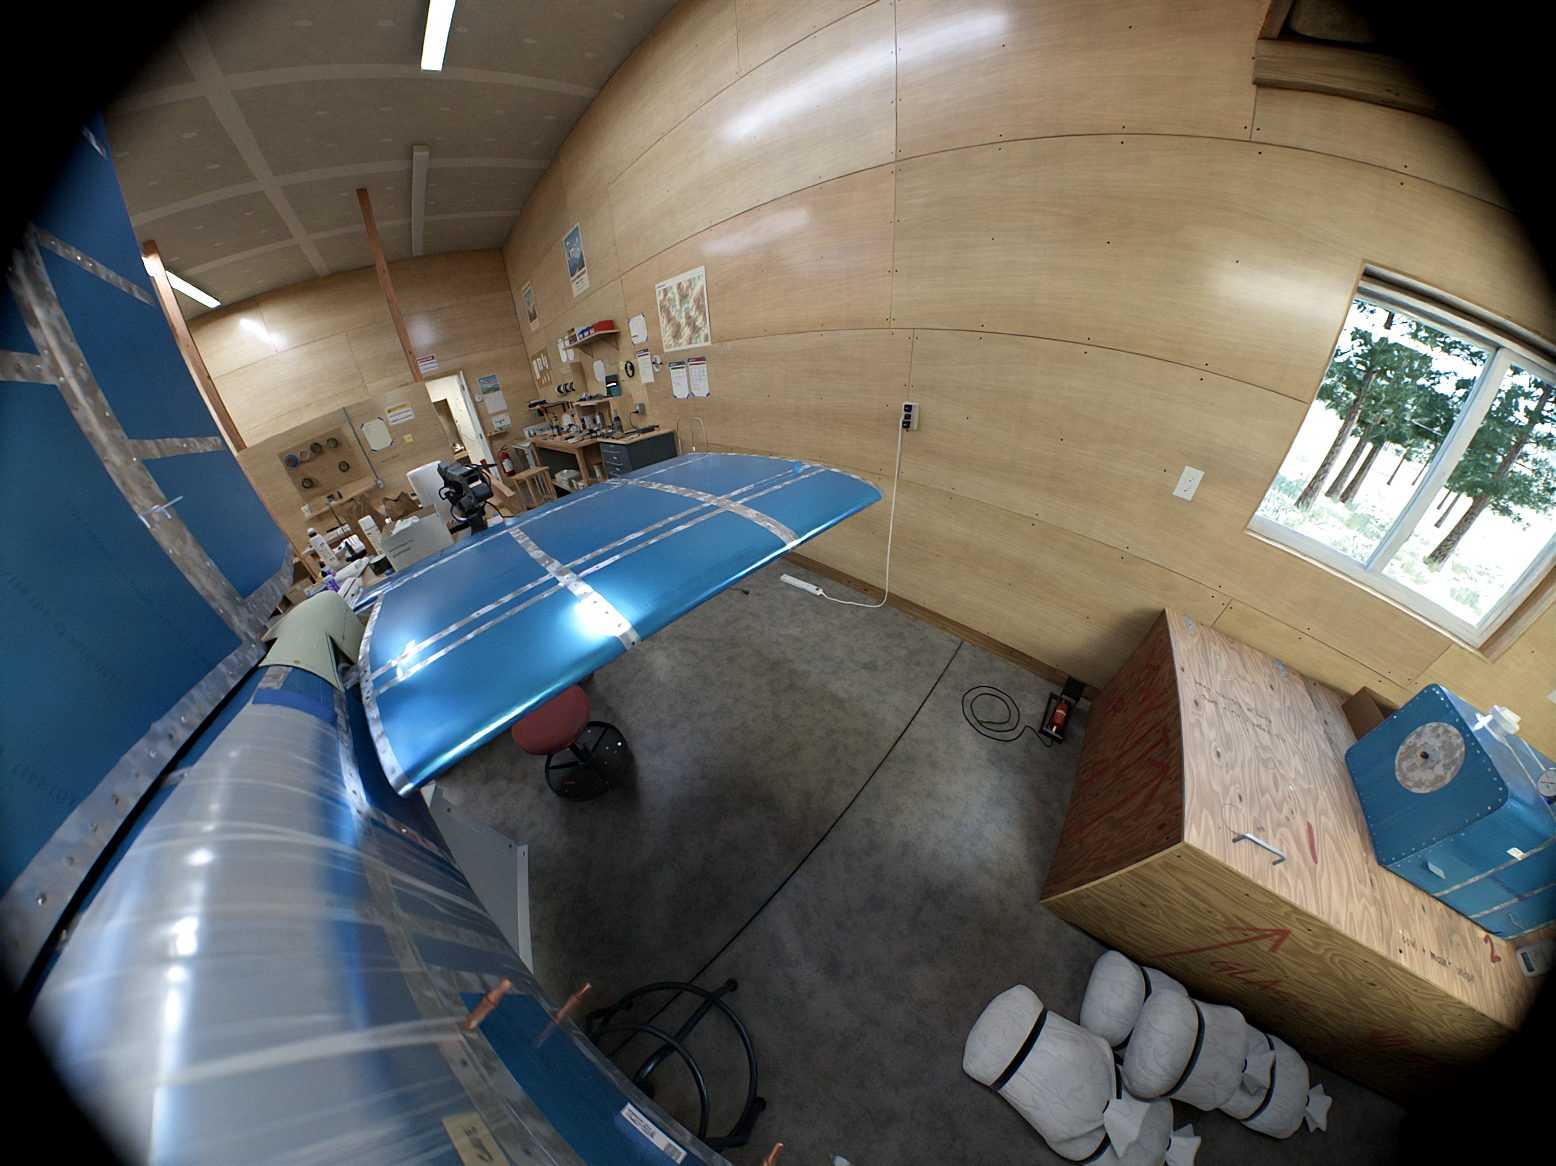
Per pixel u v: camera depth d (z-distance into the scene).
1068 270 0.773
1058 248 0.750
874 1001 0.763
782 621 2.130
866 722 1.556
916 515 1.755
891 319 1.287
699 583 0.548
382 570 1.089
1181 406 0.757
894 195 0.951
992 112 0.573
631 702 1.698
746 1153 0.468
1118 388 0.876
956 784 1.288
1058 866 0.907
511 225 2.716
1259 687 0.691
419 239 2.123
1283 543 0.704
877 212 1.032
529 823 1.204
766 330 1.722
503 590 0.527
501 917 0.848
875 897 1.004
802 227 1.248
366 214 1.297
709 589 0.549
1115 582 1.200
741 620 2.155
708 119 1.076
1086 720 1.431
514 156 1.598
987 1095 0.518
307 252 1.422
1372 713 0.427
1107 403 0.927
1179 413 0.771
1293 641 0.723
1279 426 0.554
